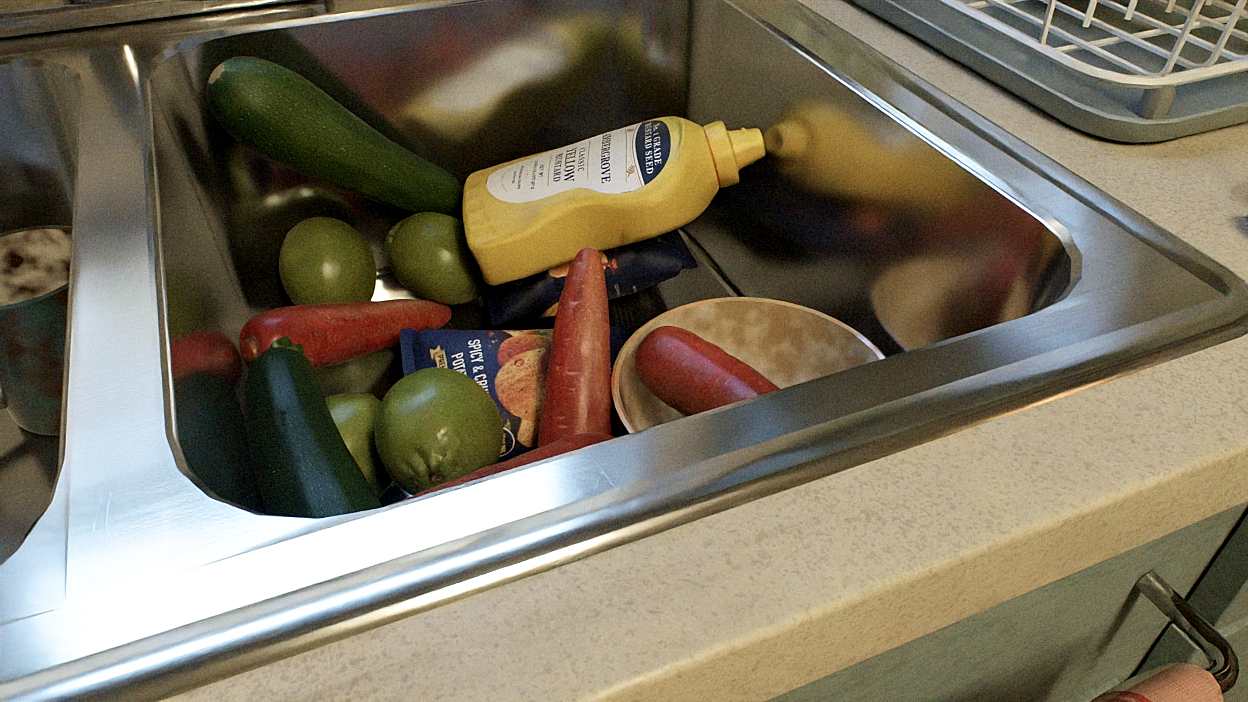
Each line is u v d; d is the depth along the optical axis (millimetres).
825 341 524
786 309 529
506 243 547
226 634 227
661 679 226
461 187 625
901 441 283
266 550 249
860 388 301
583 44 626
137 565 244
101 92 467
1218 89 483
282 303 629
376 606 234
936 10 569
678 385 458
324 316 508
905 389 301
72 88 495
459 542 251
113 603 235
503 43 603
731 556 252
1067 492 271
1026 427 292
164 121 491
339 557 247
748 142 563
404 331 529
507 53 608
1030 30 545
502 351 507
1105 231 377
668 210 544
